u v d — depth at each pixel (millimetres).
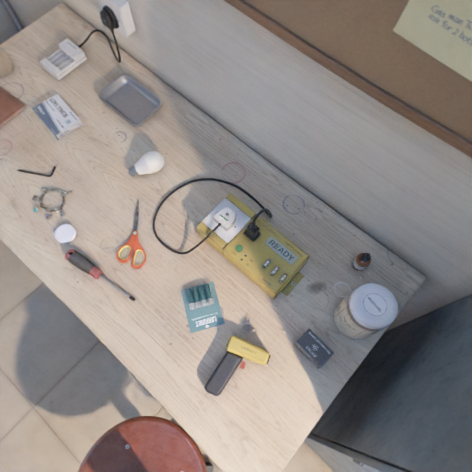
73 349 1845
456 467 524
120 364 1818
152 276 1049
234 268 1054
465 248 872
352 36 675
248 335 991
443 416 645
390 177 869
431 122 681
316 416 926
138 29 1172
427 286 1078
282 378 955
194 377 958
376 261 1057
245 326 999
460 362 735
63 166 1173
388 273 1045
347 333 959
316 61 757
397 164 827
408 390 852
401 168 827
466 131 657
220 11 873
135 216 1106
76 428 1730
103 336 995
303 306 1016
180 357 975
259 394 943
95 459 1171
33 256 1073
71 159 1181
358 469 931
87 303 1026
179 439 1184
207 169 1164
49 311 1909
